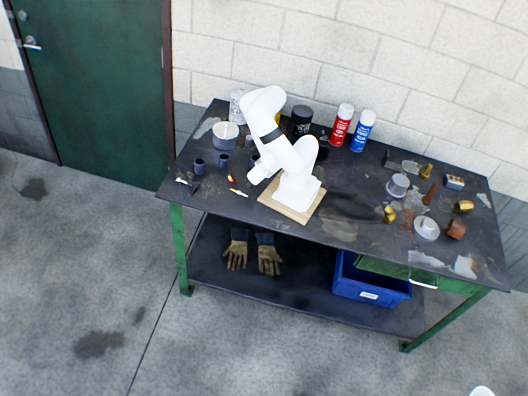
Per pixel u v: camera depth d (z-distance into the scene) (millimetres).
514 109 1410
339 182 1514
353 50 1433
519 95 1356
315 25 1391
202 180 1415
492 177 1710
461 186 1579
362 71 1494
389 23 1306
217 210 1333
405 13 1259
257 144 1341
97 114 2034
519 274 2211
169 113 1899
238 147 1562
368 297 1879
